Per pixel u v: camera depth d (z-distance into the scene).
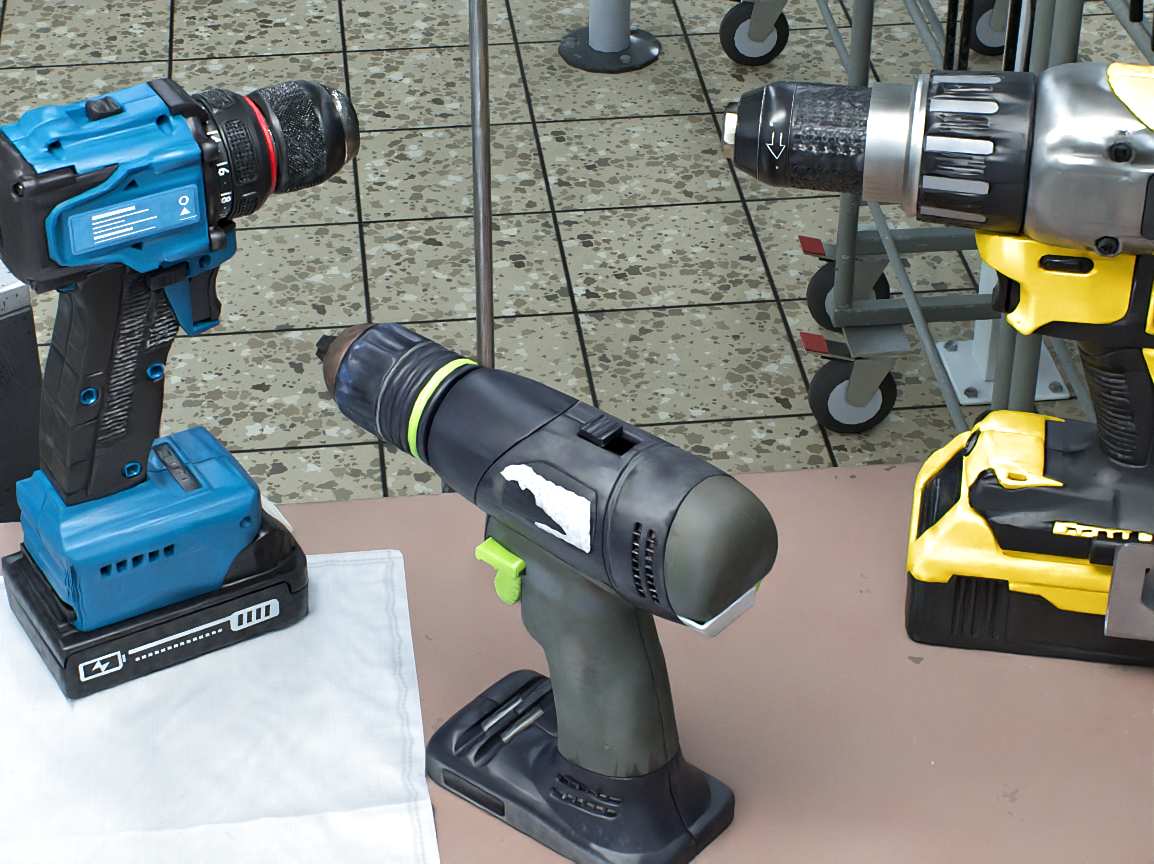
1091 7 3.809
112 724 1.054
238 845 0.995
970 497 1.065
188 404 2.919
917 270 3.172
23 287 1.355
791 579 1.138
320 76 3.611
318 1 3.817
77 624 1.055
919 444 2.857
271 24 3.751
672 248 3.215
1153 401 1.037
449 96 3.561
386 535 1.164
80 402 1.018
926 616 1.089
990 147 0.976
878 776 1.030
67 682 1.058
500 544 0.951
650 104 3.543
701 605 0.887
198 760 1.036
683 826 0.986
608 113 3.520
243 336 3.040
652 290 3.130
